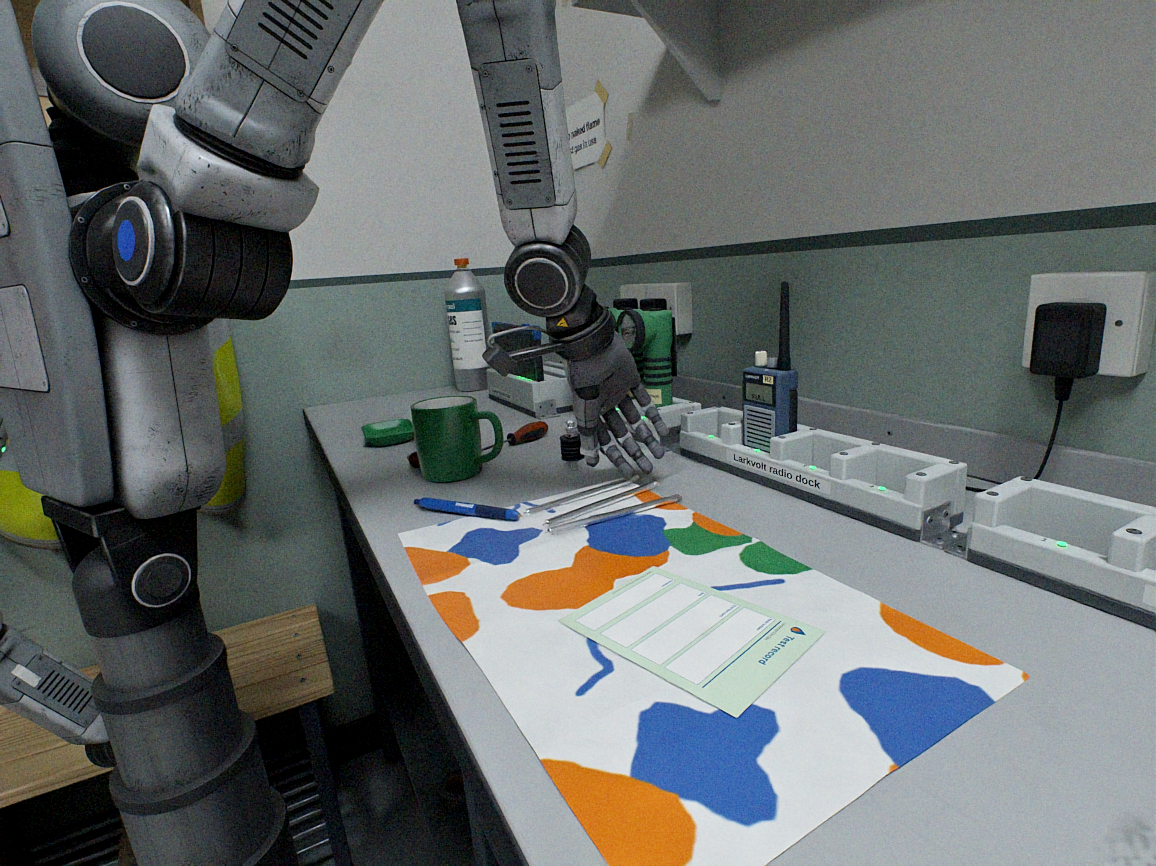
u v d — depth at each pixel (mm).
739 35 843
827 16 720
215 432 576
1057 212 553
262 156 417
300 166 455
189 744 624
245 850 671
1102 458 543
